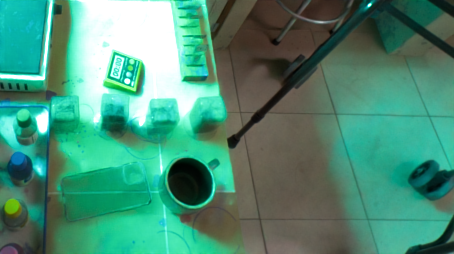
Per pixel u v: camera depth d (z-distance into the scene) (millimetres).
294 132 1850
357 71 2039
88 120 851
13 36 840
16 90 848
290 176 1754
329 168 1790
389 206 1744
